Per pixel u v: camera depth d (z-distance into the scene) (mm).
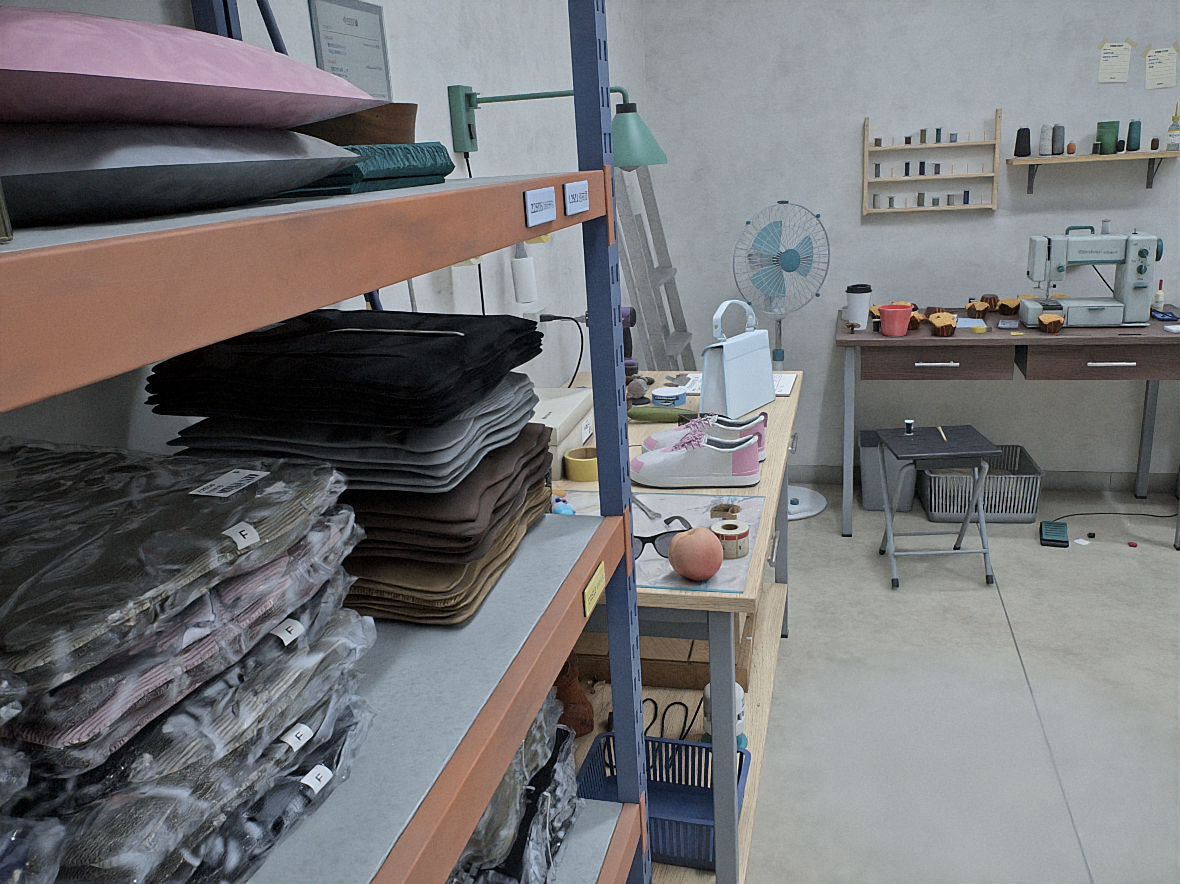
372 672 861
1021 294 3639
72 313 340
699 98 3726
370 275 553
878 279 3756
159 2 1114
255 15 1294
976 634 2768
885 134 3595
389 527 917
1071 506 3642
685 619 1421
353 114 971
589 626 1585
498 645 895
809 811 2085
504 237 767
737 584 1389
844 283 3793
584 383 2652
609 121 1094
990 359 3186
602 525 1165
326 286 506
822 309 3845
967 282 3676
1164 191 3416
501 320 1090
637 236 3110
